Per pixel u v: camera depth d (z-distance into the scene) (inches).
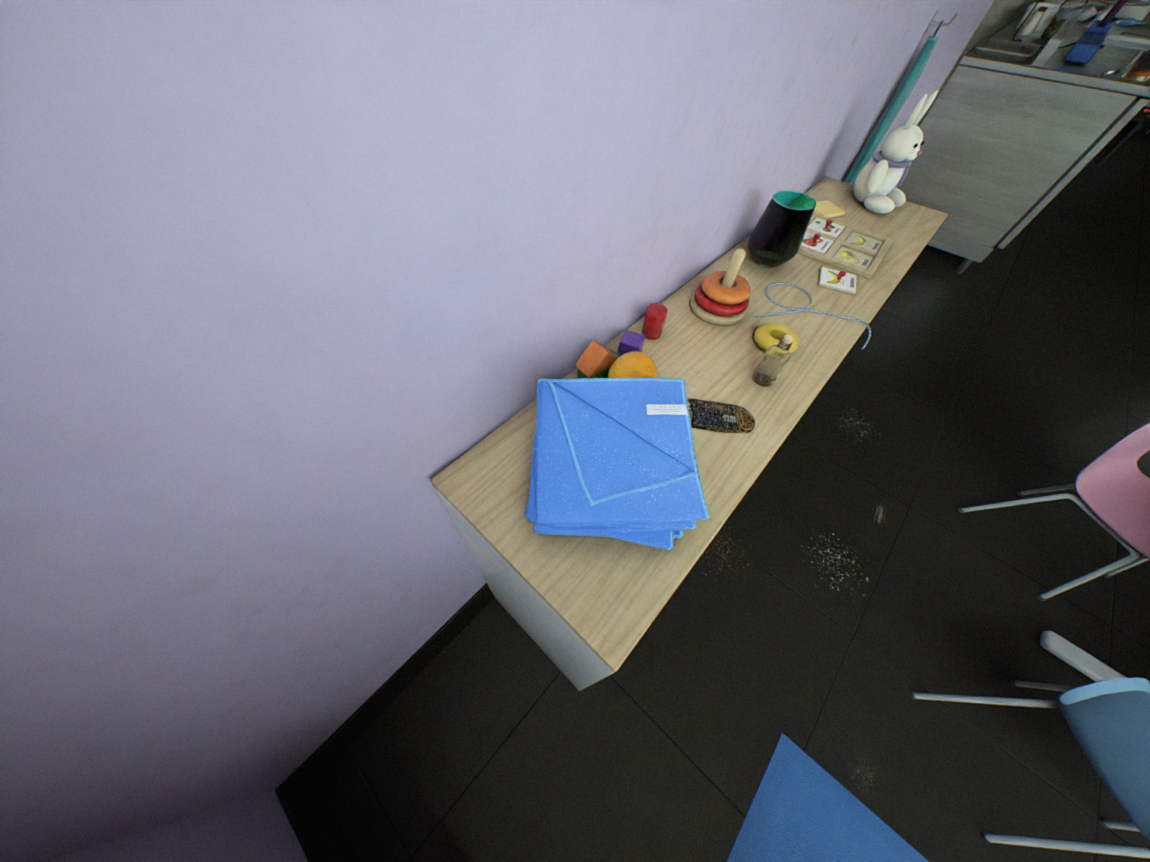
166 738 19.46
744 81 24.04
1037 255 99.76
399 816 36.82
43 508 10.61
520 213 16.98
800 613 48.14
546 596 19.07
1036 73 70.39
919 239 40.48
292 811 32.50
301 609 21.55
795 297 34.03
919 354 76.60
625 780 38.67
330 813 36.22
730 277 30.03
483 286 17.82
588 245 21.88
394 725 40.82
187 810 24.71
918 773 39.47
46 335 8.86
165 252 9.51
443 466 23.83
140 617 14.61
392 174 12.28
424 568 29.91
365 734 40.33
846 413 67.28
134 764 18.84
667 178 23.89
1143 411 69.06
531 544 20.58
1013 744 41.01
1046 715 42.56
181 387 11.37
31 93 7.06
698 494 17.96
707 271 36.12
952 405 68.90
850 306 33.44
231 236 10.26
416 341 16.78
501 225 16.59
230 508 14.78
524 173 15.94
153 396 11.00
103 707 15.68
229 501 14.59
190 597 15.74
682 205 27.22
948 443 63.98
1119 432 66.13
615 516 17.45
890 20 36.30
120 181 8.38
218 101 8.76
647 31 16.42
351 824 36.43
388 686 38.23
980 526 55.47
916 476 60.12
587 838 36.23
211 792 25.62
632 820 37.00
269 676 22.95
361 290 13.69
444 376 19.32
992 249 86.95
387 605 28.89
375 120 11.14
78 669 13.98
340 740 36.97
